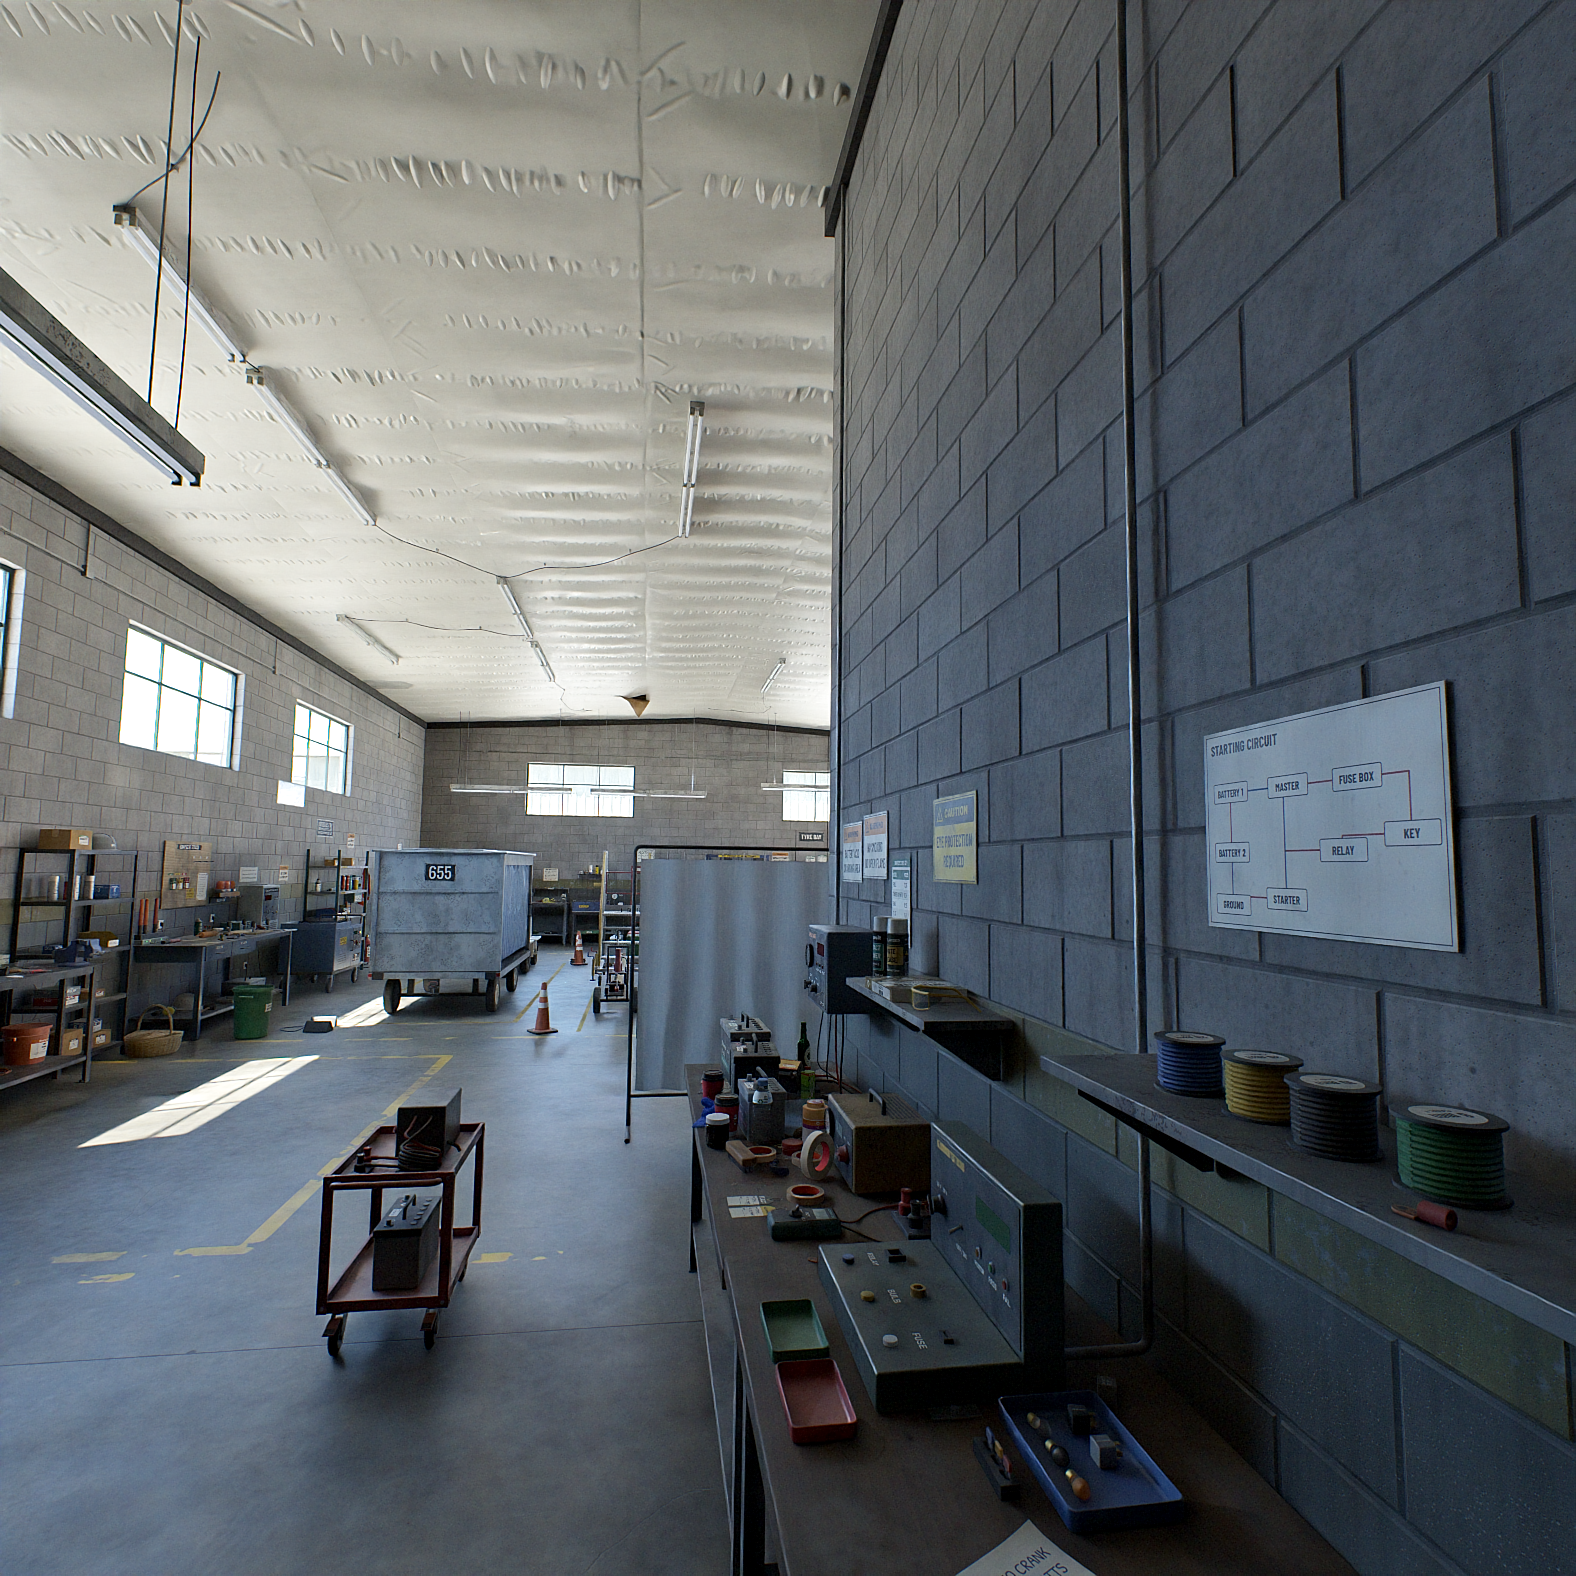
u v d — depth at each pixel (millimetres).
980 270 2407
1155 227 1552
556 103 3808
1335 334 1132
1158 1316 1456
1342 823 1091
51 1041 6883
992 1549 1066
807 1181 2447
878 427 3478
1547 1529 831
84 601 7590
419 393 6054
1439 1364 951
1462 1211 761
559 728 19586
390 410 6254
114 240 4493
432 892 9761
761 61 3661
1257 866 1241
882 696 3307
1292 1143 933
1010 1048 2072
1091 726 1731
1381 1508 1016
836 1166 2573
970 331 2471
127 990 7691
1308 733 1152
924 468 2862
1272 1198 1208
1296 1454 1145
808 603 11108
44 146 3909
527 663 14082
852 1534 1087
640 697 17492
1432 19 1000
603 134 3981
